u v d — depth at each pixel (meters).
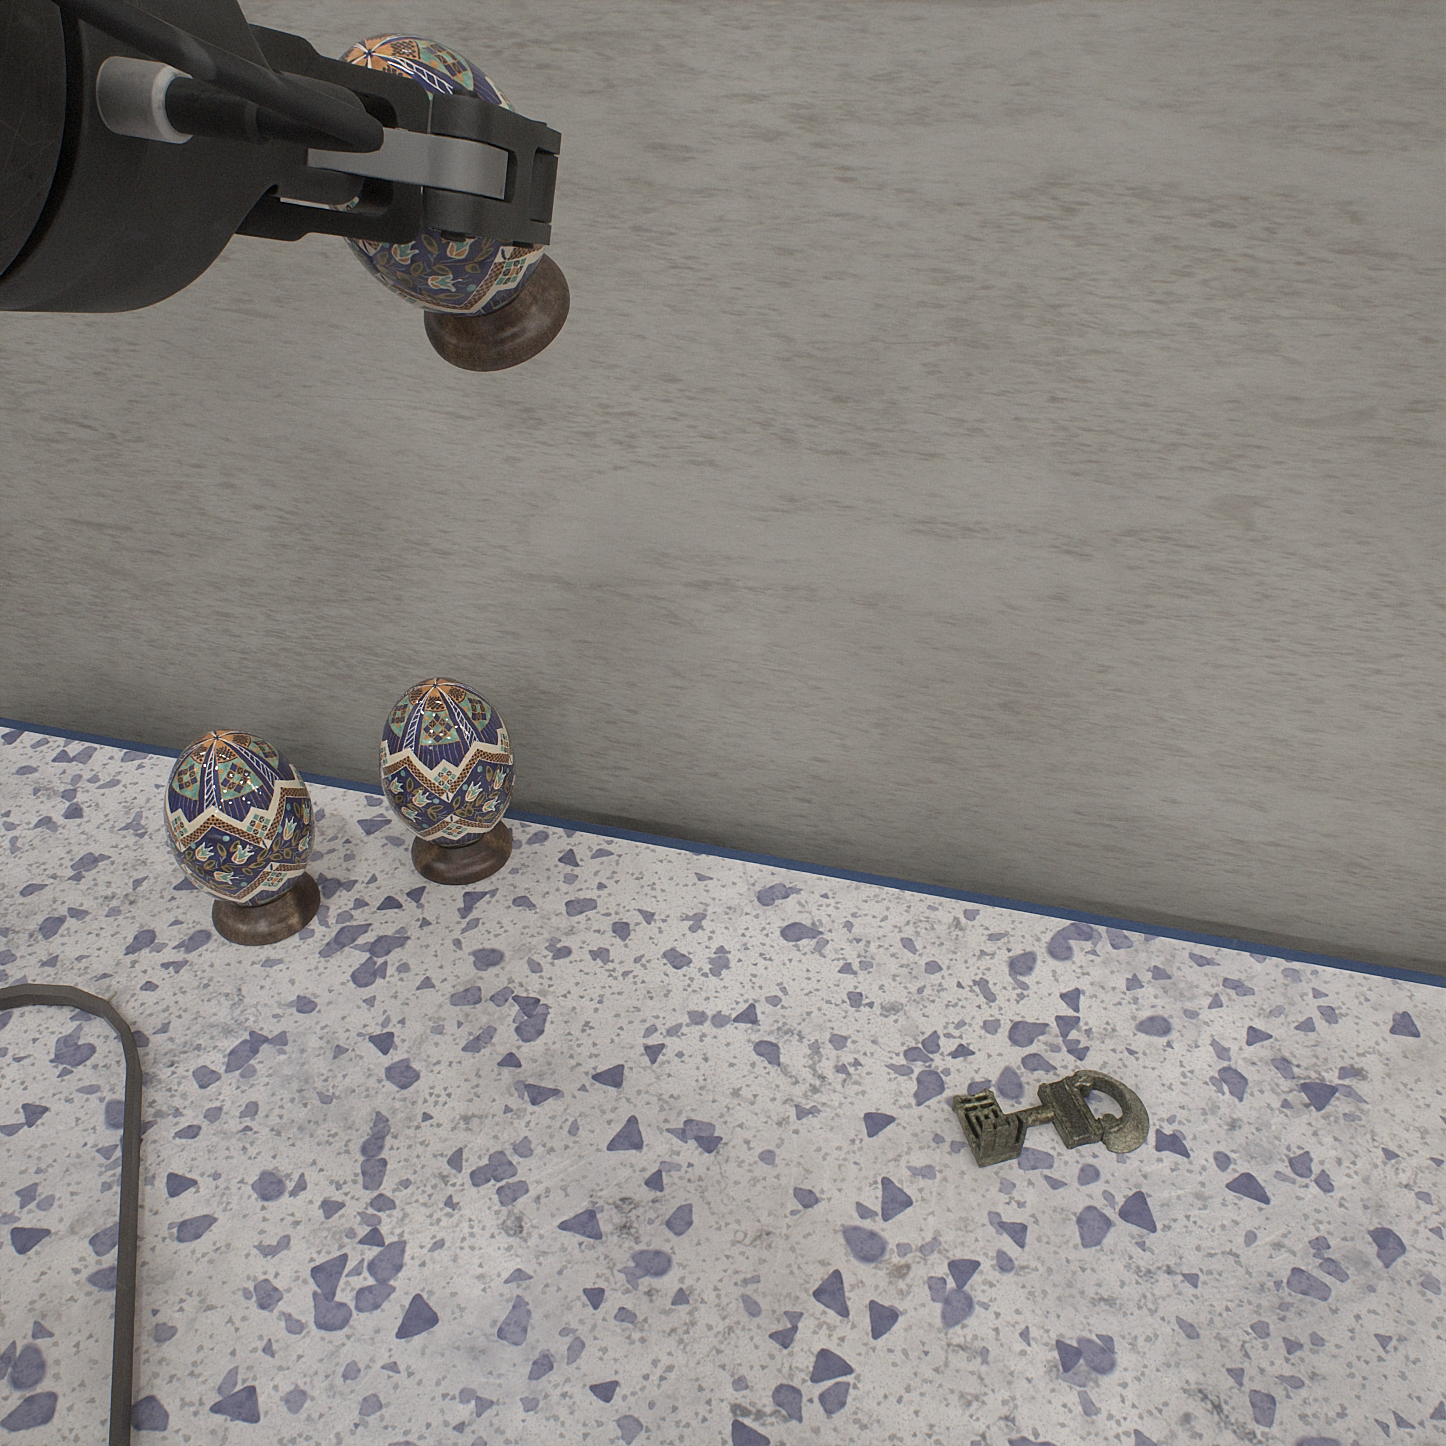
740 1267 0.463
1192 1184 0.487
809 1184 0.488
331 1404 0.427
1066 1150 0.498
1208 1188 0.486
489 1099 0.518
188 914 0.596
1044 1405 0.426
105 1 0.173
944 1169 0.492
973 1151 0.494
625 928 0.587
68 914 0.596
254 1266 0.464
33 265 0.213
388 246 0.354
